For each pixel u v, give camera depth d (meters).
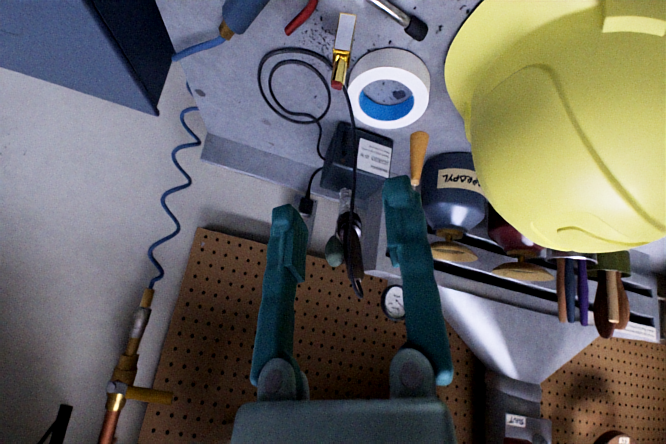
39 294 0.532
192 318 0.556
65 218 0.566
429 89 0.370
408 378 0.107
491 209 0.555
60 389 0.512
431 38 0.304
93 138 0.606
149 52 0.464
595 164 0.210
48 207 0.563
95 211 0.580
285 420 0.103
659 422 0.768
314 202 0.641
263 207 0.661
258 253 0.608
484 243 0.640
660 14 0.197
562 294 0.562
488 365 0.606
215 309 0.568
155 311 0.571
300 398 0.133
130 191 0.602
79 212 0.574
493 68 0.282
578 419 0.709
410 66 0.318
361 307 0.638
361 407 0.098
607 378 0.753
